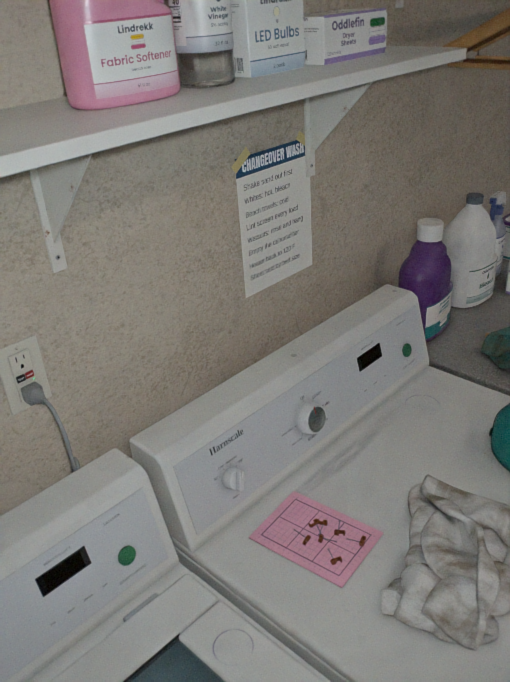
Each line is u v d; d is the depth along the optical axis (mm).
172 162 1060
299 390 1186
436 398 1372
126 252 1049
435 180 1709
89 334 1045
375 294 1432
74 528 893
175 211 1097
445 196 1776
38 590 860
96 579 921
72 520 893
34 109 807
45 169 868
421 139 1596
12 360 948
